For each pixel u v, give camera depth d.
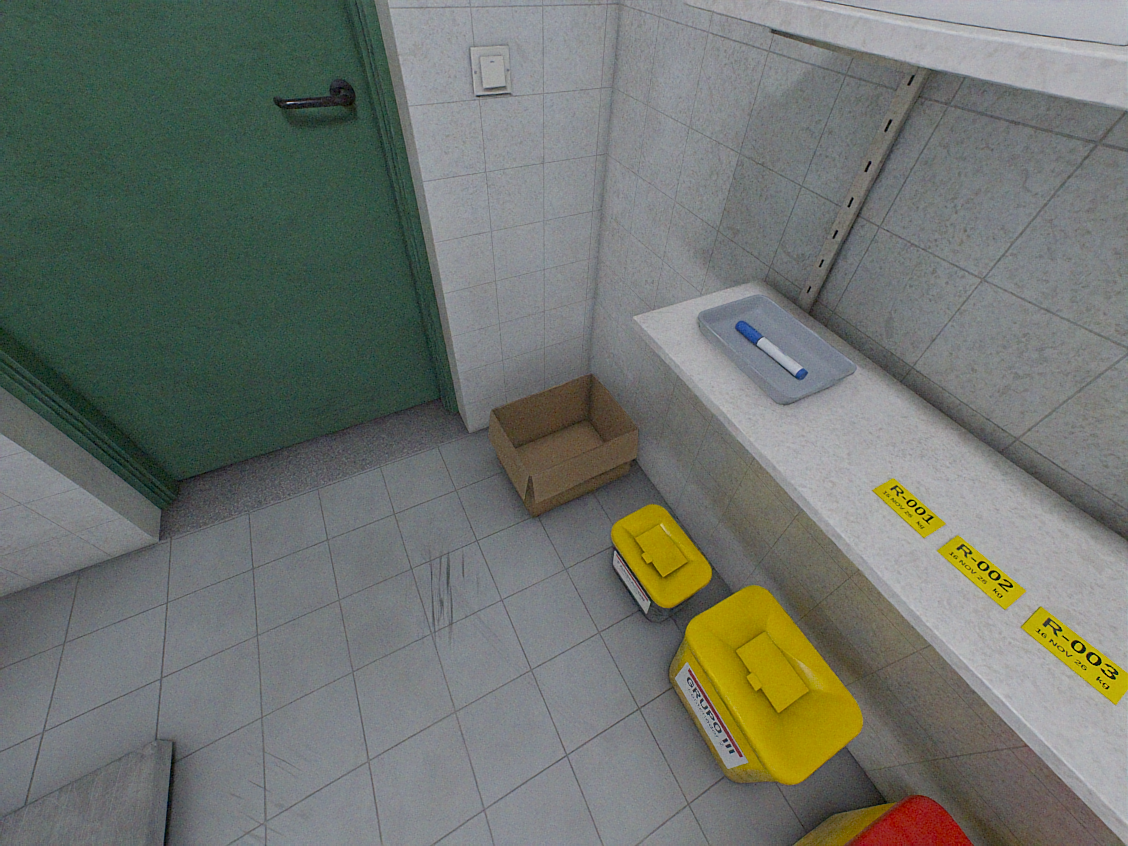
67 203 0.975
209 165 1.029
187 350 1.264
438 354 1.573
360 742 1.088
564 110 1.095
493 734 1.107
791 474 0.577
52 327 1.102
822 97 0.686
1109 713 0.422
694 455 1.313
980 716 0.785
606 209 1.308
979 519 0.546
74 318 1.107
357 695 1.150
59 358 1.148
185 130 0.976
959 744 0.840
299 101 0.976
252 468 1.575
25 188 0.938
